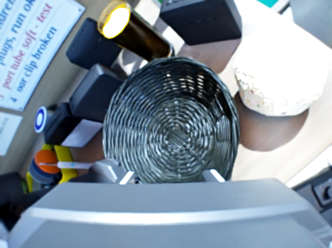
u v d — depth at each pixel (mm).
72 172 487
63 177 461
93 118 413
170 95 376
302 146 260
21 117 582
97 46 446
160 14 298
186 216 56
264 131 291
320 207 726
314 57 191
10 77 467
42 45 464
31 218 53
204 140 334
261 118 297
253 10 333
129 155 377
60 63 541
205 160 328
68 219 53
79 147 494
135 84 367
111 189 71
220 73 346
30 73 497
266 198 62
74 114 375
